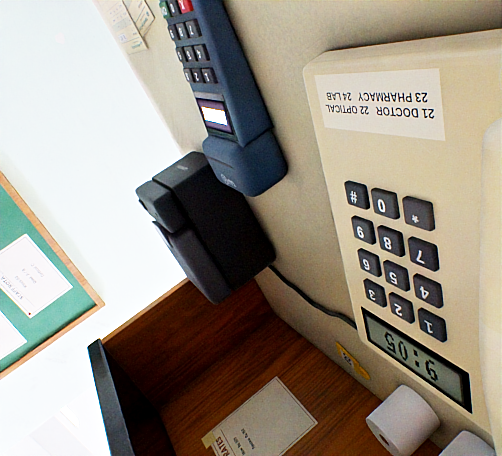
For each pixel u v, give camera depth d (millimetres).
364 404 627
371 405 621
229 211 563
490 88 158
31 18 1485
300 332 796
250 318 867
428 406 473
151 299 1887
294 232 505
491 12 170
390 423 469
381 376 552
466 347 231
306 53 284
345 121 238
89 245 1726
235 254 580
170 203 529
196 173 538
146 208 603
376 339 312
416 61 182
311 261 516
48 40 1520
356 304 318
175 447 725
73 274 1702
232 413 727
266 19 299
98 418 7796
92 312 1765
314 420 643
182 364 822
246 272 593
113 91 1645
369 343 326
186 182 533
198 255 557
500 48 151
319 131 265
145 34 532
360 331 331
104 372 670
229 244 573
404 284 250
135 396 718
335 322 580
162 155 1776
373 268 271
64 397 1812
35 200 1608
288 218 495
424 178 206
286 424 660
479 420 248
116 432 545
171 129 704
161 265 1874
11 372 1679
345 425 614
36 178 1594
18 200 1564
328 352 709
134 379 786
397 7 204
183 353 818
